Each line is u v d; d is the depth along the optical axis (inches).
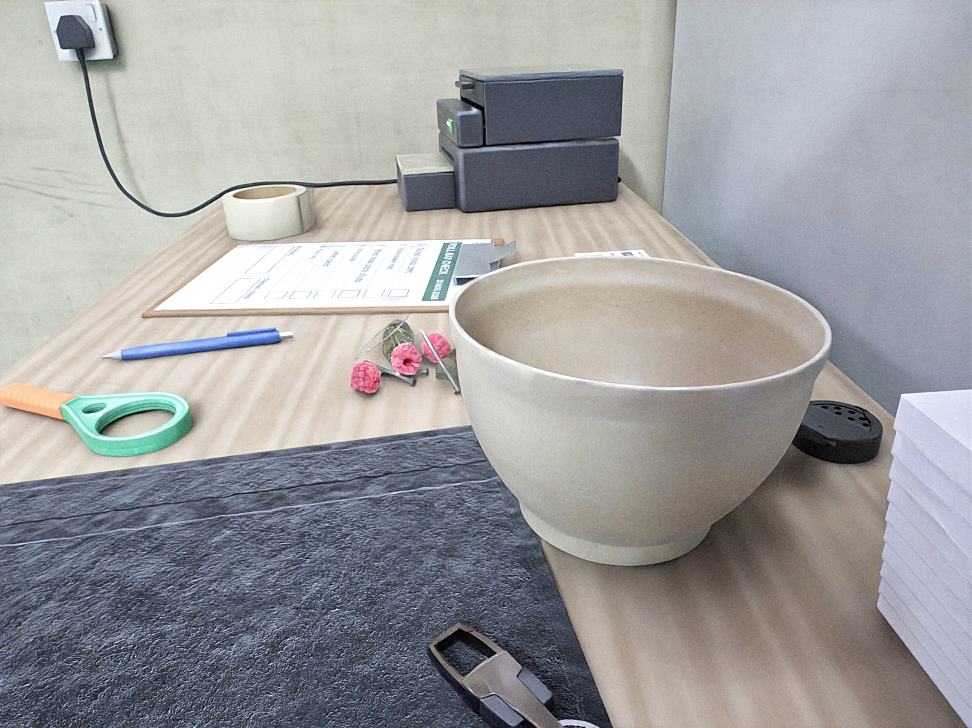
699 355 14.63
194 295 25.97
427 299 24.62
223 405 18.42
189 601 11.78
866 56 24.05
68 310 51.88
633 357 15.32
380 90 46.24
